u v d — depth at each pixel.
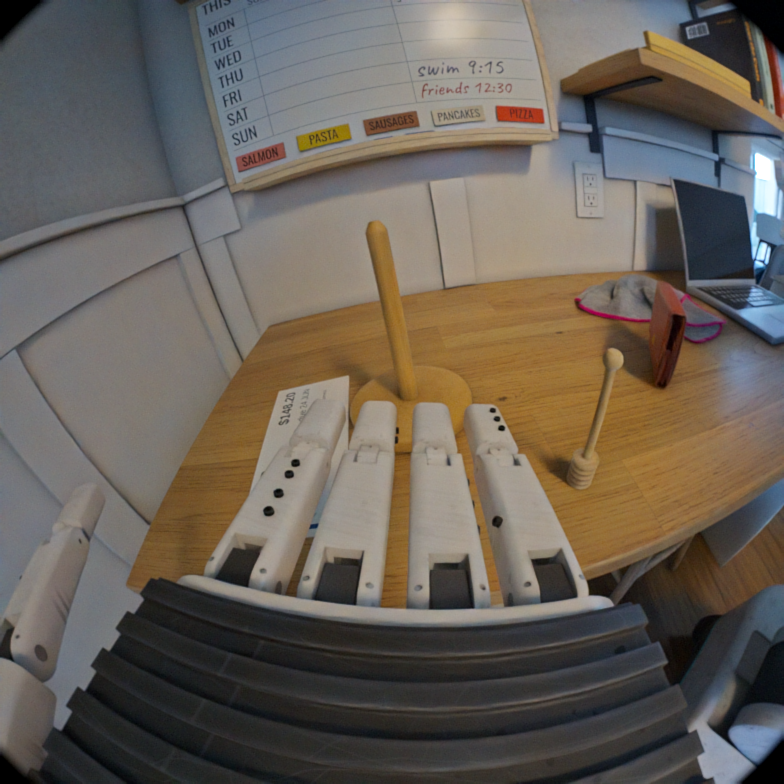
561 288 0.512
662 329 0.239
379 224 0.212
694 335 0.312
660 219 0.476
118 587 0.249
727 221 0.362
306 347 0.495
